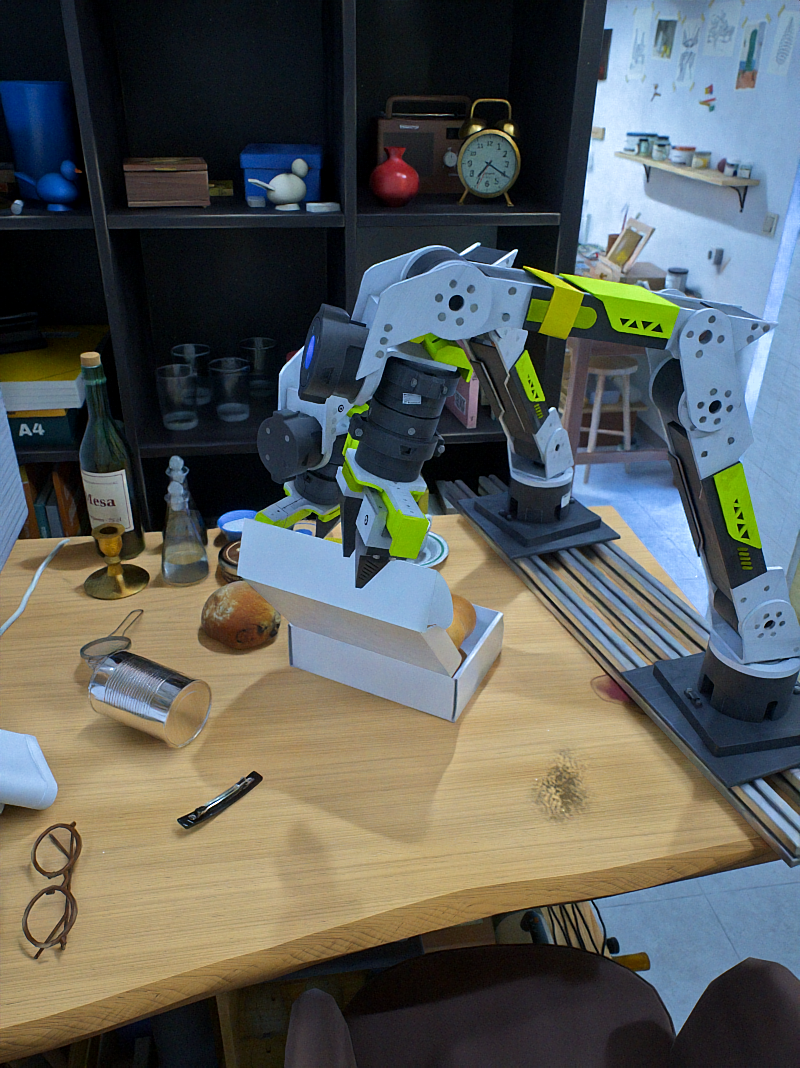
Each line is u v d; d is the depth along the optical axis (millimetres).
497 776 885
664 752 921
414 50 1471
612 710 979
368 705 979
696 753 871
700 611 3022
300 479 911
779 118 3120
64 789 859
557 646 1084
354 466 683
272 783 871
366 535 662
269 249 1596
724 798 865
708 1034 857
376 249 1643
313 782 873
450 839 813
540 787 873
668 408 722
